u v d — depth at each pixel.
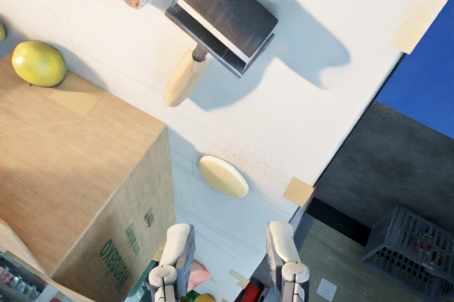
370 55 0.295
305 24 0.304
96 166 0.502
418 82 0.470
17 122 0.522
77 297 0.434
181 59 0.367
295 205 0.529
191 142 0.546
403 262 2.058
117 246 0.585
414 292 1.992
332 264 2.061
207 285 1.179
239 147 0.491
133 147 0.519
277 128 0.422
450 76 0.443
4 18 0.553
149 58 0.445
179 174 0.652
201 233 0.829
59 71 0.521
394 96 0.503
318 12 0.290
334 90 0.340
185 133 0.535
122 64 0.485
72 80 0.561
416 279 2.024
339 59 0.313
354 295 2.000
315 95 0.356
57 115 0.532
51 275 0.436
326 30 0.299
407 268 2.046
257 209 0.600
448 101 0.468
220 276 1.019
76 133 0.522
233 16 0.291
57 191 0.481
